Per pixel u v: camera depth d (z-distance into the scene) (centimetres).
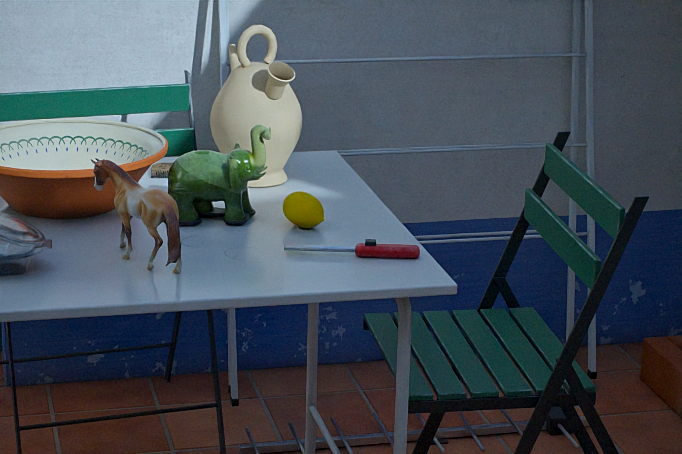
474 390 277.8
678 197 413.0
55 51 363.7
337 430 360.2
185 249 261.8
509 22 387.5
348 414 375.2
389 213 283.4
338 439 357.0
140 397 381.3
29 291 241.3
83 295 240.3
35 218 275.4
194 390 386.0
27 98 338.1
